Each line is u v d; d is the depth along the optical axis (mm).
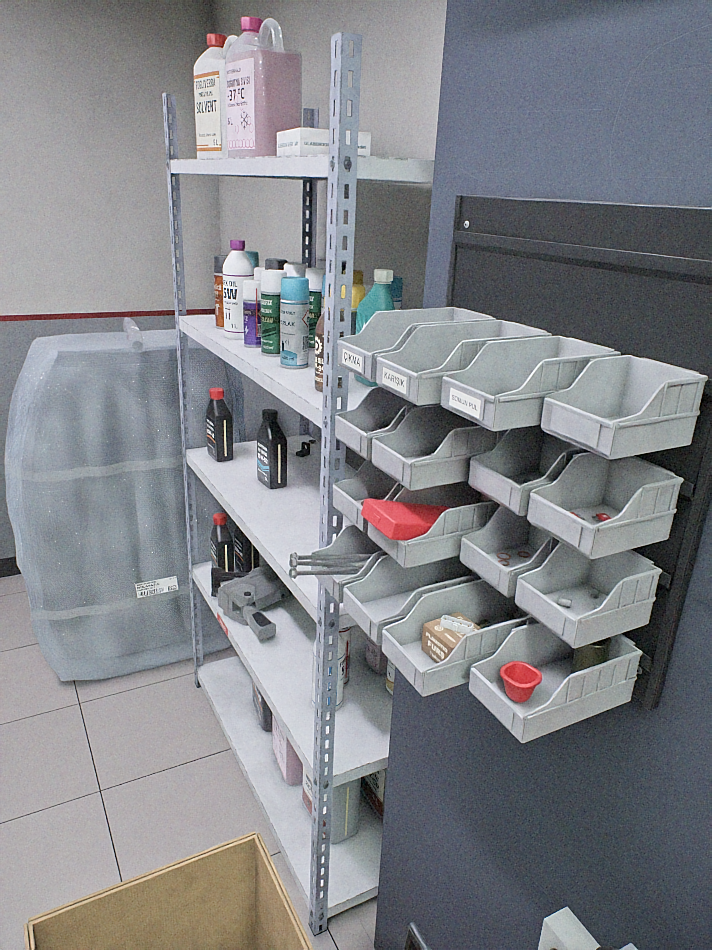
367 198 2073
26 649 2894
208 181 3184
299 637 2167
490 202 1003
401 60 1826
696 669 821
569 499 851
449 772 1357
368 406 1086
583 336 885
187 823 2146
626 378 820
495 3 957
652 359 799
